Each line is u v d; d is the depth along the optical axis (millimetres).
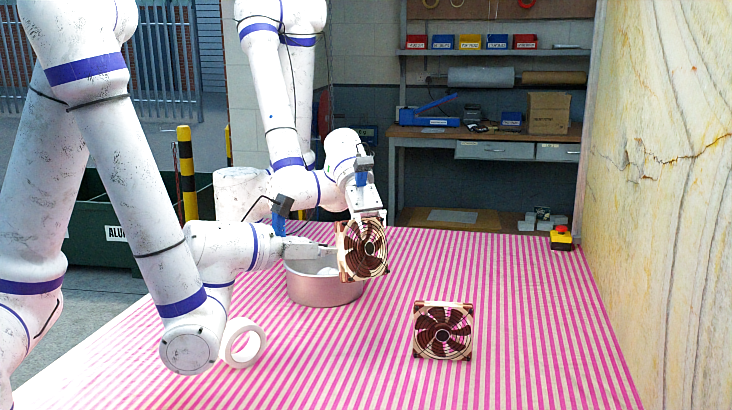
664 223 1145
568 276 1857
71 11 828
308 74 1827
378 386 1277
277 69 1636
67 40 832
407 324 1549
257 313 1611
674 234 1081
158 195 944
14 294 1050
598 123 1934
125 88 912
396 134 3728
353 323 1554
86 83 852
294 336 1488
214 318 1030
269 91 1604
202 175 4378
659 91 1240
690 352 966
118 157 900
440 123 3876
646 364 1214
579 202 2132
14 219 1028
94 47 851
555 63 4027
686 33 1089
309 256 1217
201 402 1225
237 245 1112
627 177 1476
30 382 1306
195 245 1069
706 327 904
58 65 842
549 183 4267
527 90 4108
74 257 3742
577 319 1578
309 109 1894
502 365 1359
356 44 4221
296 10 1709
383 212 1412
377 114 4340
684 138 1059
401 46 4123
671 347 1062
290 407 1207
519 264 1952
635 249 1354
